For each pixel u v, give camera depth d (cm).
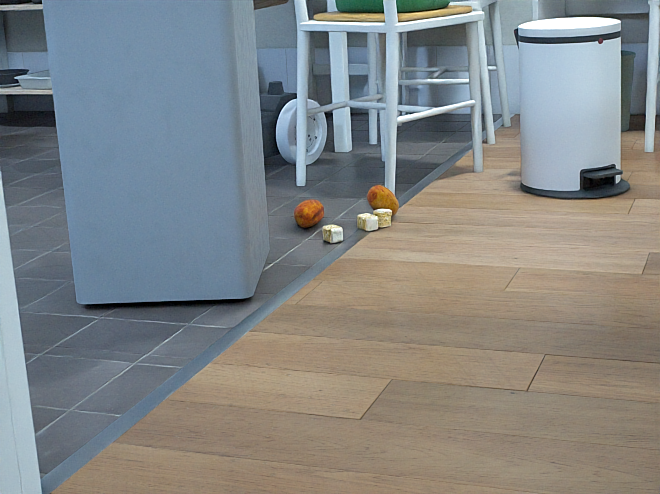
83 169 218.9
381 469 155.0
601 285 226.3
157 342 207.7
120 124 216.2
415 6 306.3
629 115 383.2
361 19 307.5
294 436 166.4
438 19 307.1
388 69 299.2
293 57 450.3
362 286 233.5
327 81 448.1
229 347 203.2
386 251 257.5
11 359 58.5
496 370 186.6
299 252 260.4
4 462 58.0
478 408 172.7
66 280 248.5
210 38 211.2
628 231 263.4
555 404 172.6
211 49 211.7
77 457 162.8
